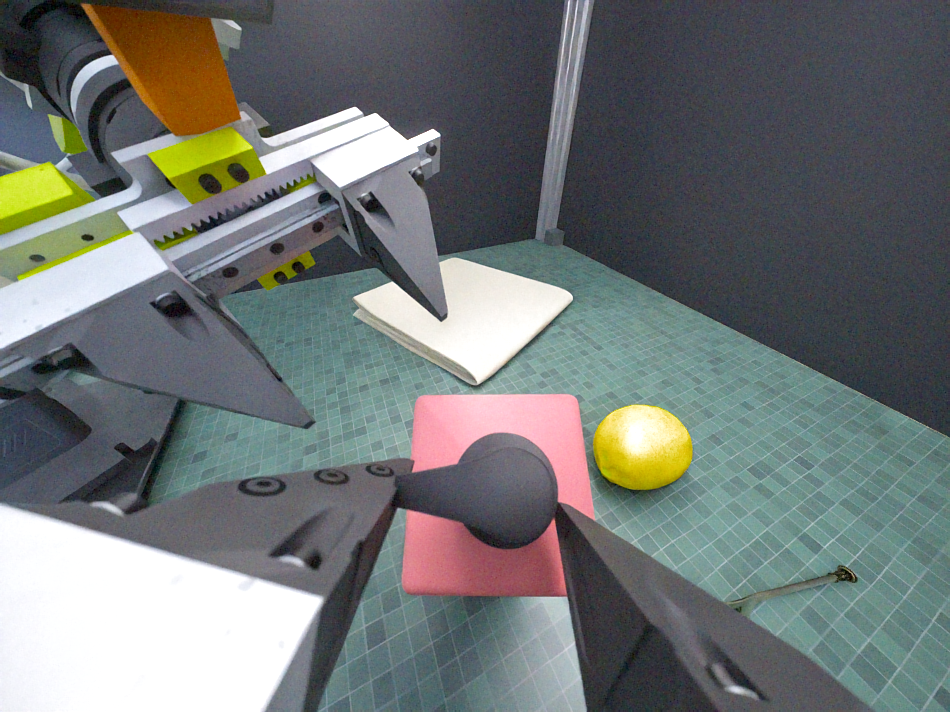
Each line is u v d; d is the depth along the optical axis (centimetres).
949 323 30.1
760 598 21.2
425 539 11.2
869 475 29.0
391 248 12.2
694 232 49.4
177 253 10.6
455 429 12.6
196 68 9.4
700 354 43.5
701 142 45.1
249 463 31.1
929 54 27.3
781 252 40.3
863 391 36.9
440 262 65.7
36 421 26.4
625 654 5.3
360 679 19.1
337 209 13.2
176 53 9.0
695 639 5.1
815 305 38.7
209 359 9.4
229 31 13.6
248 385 9.7
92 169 11.7
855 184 33.1
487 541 8.6
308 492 6.0
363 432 33.9
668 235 53.5
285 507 5.3
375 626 21.1
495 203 72.9
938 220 29.1
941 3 26.2
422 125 57.4
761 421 34.1
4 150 39.6
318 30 44.9
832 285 36.8
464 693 18.6
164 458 31.7
